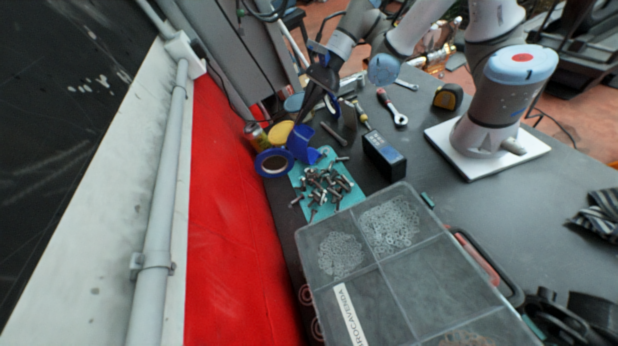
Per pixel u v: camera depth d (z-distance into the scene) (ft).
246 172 1.846
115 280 0.487
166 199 0.659
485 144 1.461
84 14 0.858
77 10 0.831
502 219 1.324
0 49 0.503
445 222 1.418
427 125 1.931
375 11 1.414
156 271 0.508
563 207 1.260
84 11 0.868
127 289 0.501
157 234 0.571
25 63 0.541
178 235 0.737
